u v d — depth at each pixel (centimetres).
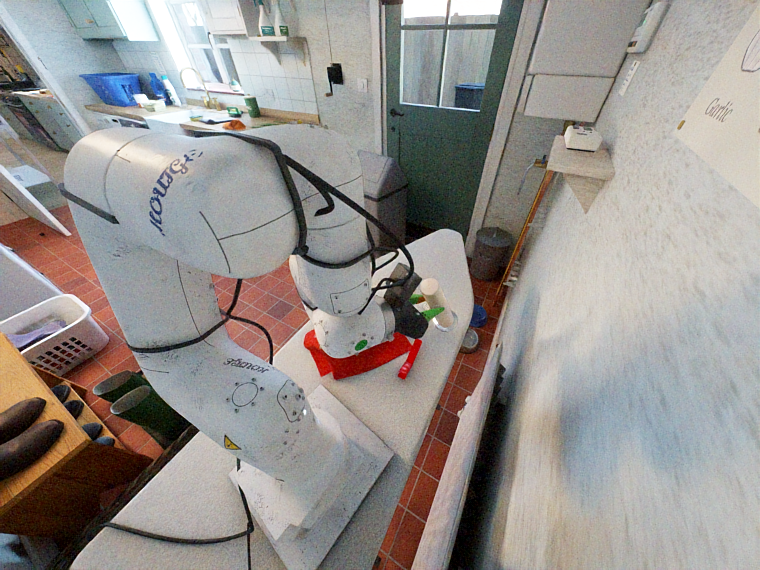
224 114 246.1
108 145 14.3
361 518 38.0
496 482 53.9
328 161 17.8
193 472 41.9
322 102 208.1
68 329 136.1
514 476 45.2
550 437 37.2
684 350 19.9
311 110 216.6
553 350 49.8
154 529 36.8
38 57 247.7
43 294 158.0
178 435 119.4
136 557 34.7
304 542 35.2
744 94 23.2
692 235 23.7
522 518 36.2
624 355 27.2
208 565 34.3
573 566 22.9
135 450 117.6
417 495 107.0
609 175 52.9
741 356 15.6
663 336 22.7
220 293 193.1
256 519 36.9
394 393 51.9
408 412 49.2
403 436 46.2
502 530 41.5
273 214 14.3
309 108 216.4
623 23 79.5
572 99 95.6
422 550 75.2
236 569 34.1
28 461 75.2
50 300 150.8
